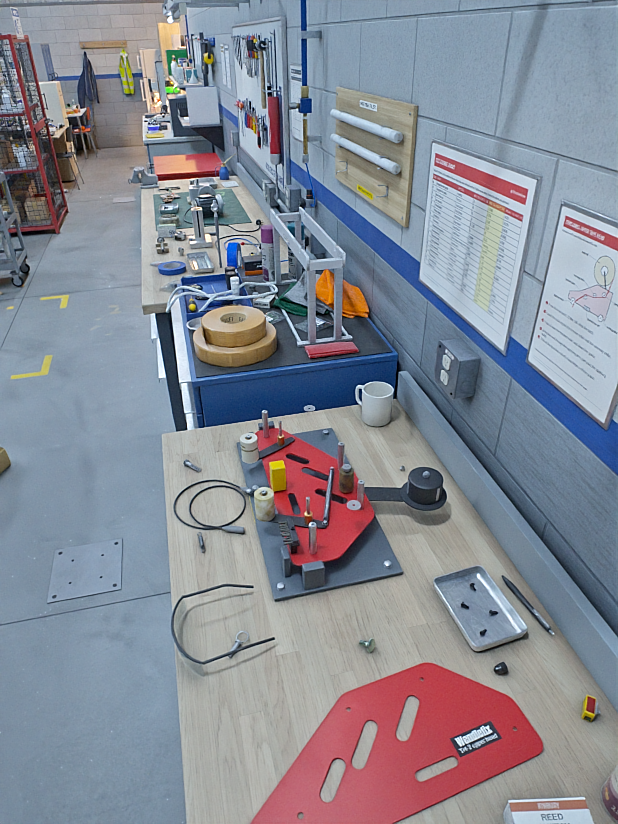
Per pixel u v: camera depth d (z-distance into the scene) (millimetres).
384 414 1511
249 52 3103
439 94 1225
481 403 1255
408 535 1202
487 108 1057
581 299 883
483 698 899
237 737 858
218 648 986
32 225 6173
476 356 1230
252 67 3094
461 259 1236
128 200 7462
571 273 896
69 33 10026
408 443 1470
